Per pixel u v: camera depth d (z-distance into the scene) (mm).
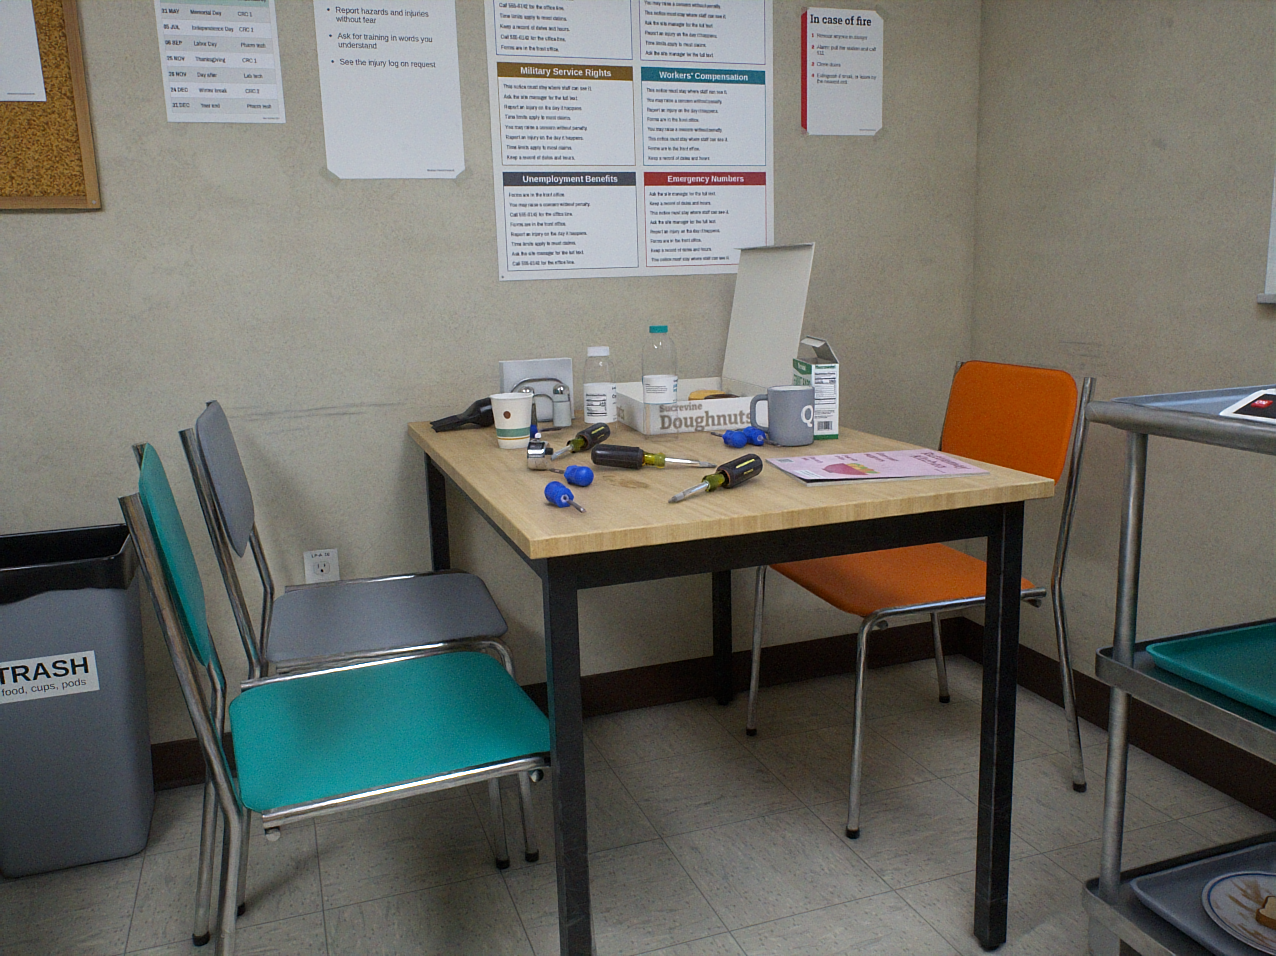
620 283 2369
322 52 2085
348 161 2136
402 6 2119
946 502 1409
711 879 1830
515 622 2426
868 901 1753
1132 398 1306
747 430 1832
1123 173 2180
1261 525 1948
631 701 2553
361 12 2096
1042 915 1701
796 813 2042
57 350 2023
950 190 2607
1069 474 1985
